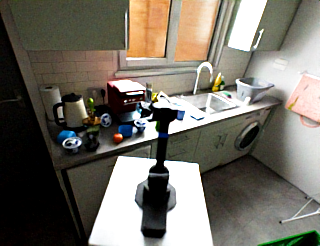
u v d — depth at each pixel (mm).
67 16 849
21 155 1499
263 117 2210
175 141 1432
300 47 1834
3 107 1251
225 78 2251
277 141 2248
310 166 2001
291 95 1921
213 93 2064
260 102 1988
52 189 1800
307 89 1789
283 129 2155
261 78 2239
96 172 1093
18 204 1633
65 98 1085
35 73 1158
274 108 2172
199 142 1644
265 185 2153
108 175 1166
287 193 2084
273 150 2318
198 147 1684
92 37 952
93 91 1399
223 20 1821
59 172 995
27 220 1525
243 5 1656
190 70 1822
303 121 1901
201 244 679
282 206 1924
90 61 1297
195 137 1561
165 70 1687
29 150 1512
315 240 1461
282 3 1613
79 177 1041
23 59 1084
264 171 2359
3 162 1451
